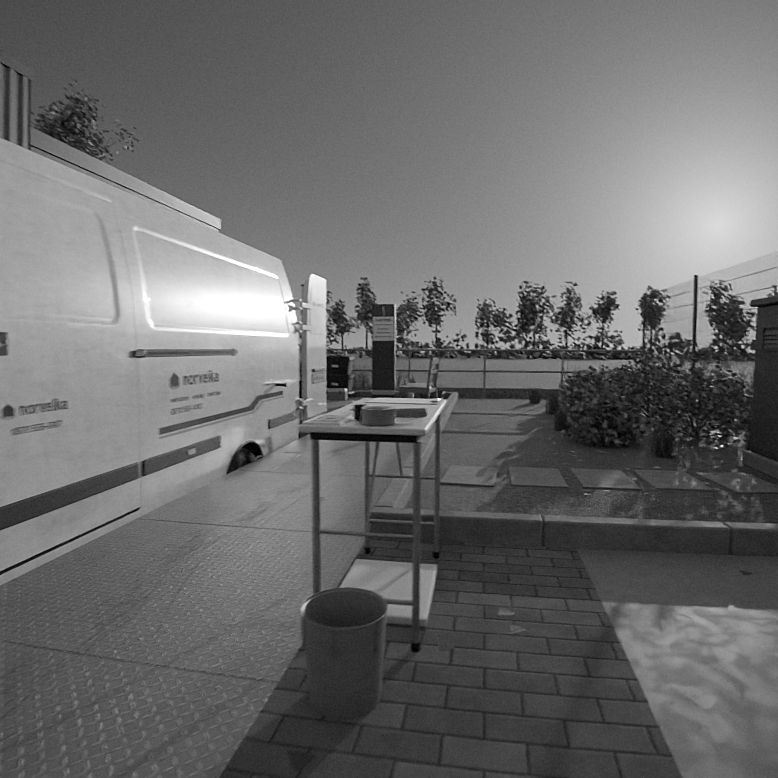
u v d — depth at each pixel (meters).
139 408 3.181
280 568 2.372
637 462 4.612
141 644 1.728
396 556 2.521
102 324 2.862
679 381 5.809
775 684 1.488
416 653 1.701
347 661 1.360
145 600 2.041
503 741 1.299
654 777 1.166
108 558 2.449
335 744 1.291
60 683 1.501
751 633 1.777
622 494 3.587
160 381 3.391
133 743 1.274
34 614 1.901
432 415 1.914
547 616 1.937
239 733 1.323
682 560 2.437
